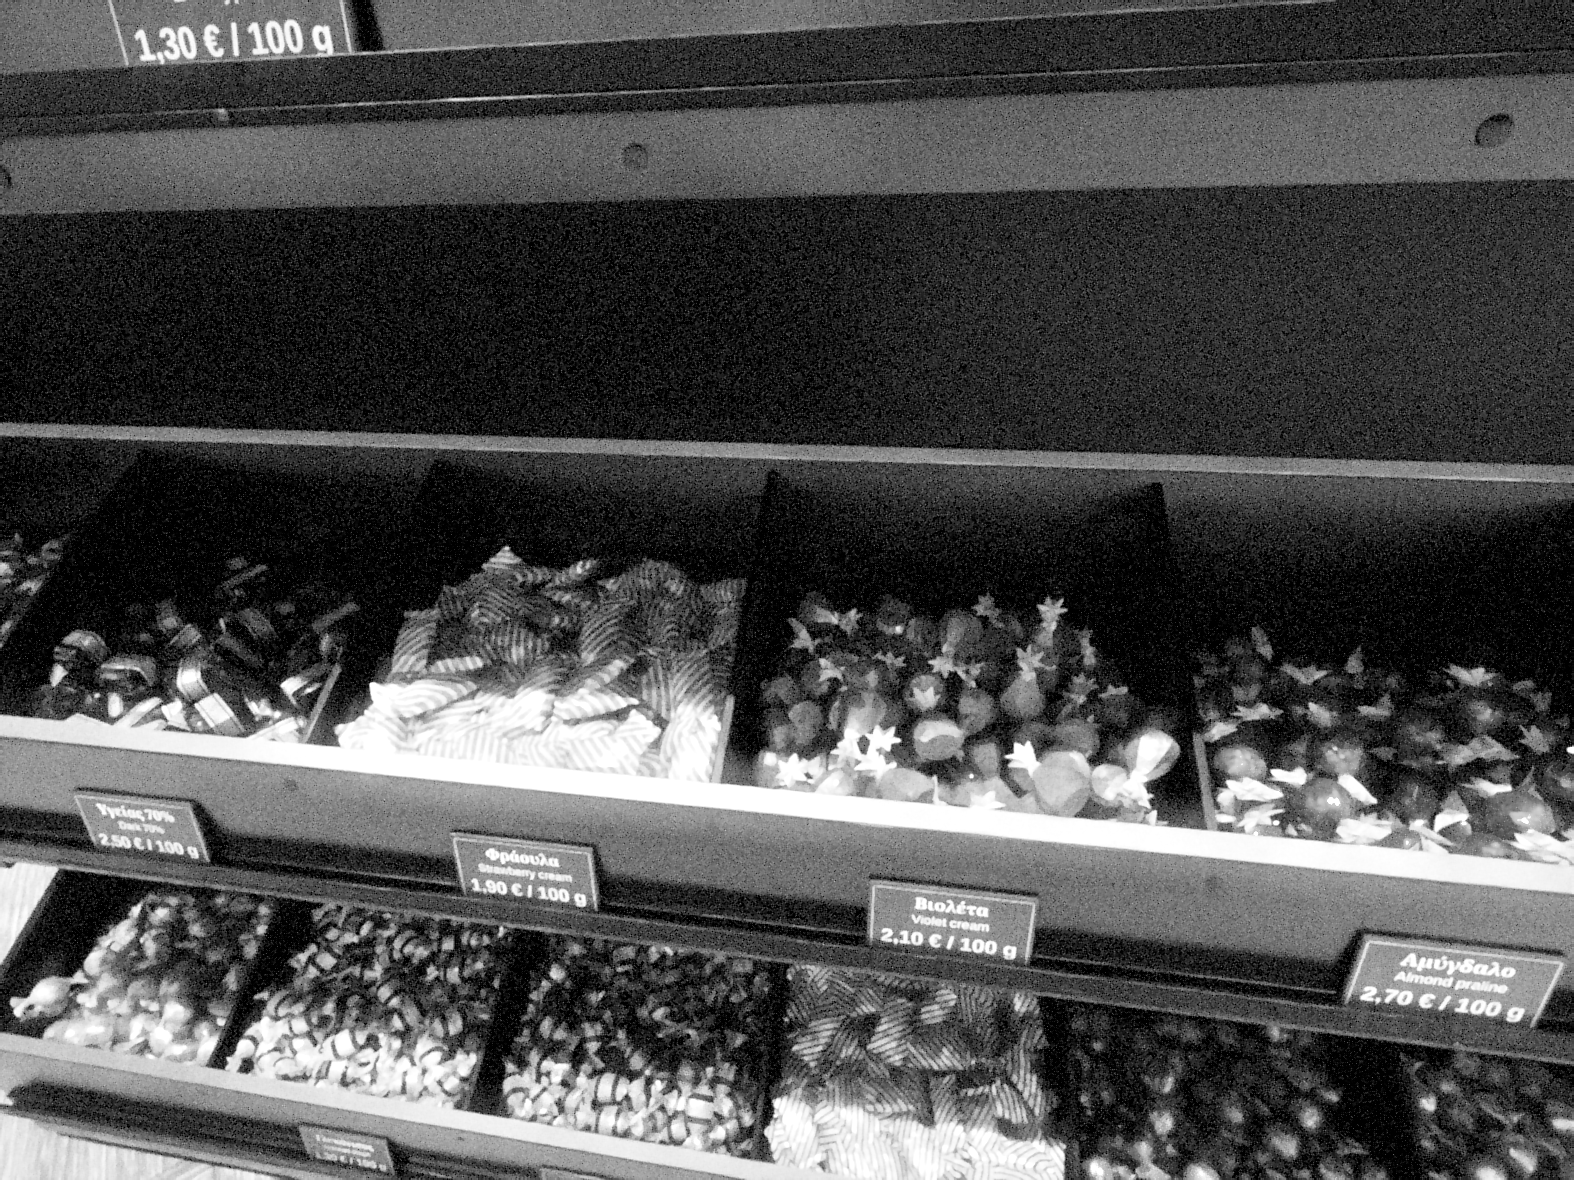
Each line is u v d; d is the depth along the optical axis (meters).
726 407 0.446
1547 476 0.387
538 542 0.501
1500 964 0.308
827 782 0.376
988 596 0.448
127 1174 0.658
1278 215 0.357
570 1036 0.581
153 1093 0.599
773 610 0.467
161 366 0.492
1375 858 0.303
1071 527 0.438
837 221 0.388
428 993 0.637
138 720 0.436
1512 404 0.381
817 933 0.364
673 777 0.368
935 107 0.197
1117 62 0.177
